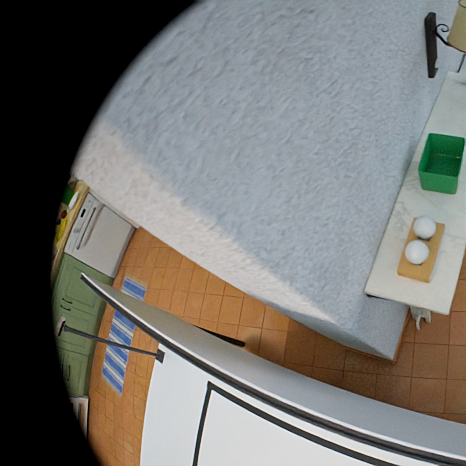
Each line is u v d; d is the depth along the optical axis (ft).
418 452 1.535
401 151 2.886
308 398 2.023
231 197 0.994
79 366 5.743
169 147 0.642
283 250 1.453
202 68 0.617
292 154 1.280
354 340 3.617
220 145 0.847
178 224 1.024
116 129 0.438
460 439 2.097
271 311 6.502
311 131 1.358
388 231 3.060
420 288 2.855
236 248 1.131
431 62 2.755
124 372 6.352
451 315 6.138
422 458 1.522
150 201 0.836
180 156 0.698
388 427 1.885
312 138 1.390
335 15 1.090
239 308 6.599
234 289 6.762
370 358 6.019
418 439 1.730
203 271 7.023
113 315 7.010
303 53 1.038
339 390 3.293
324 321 2.595
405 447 1.550
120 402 6.070
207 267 1.923
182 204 0.794
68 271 5.146
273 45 0.851
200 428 3.474
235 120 0.866
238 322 6.496
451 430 2.507
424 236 2.706
